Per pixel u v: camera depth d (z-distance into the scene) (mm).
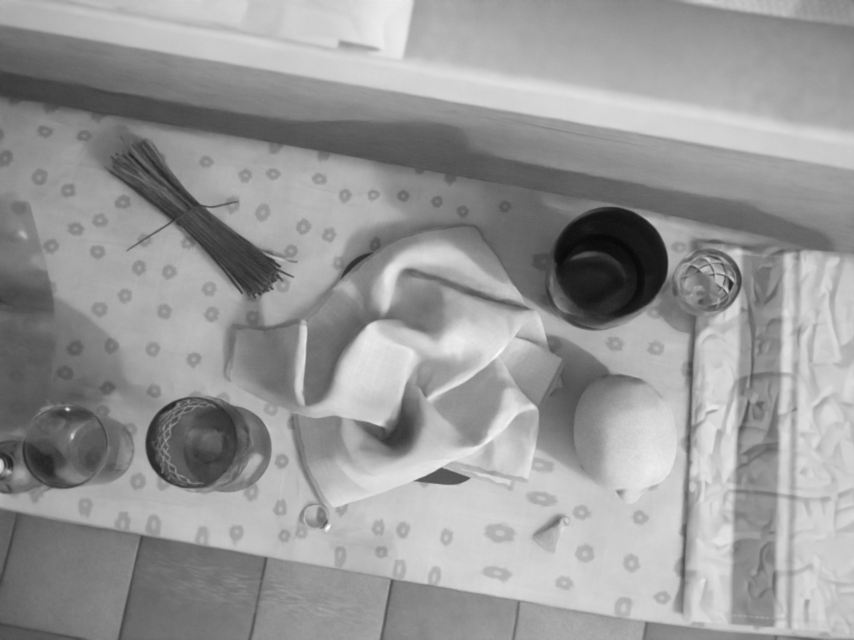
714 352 865
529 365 854
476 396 845
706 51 254
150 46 271
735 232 891
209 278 879
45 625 1689
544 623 1686
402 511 850
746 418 855
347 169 896
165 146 899
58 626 1688
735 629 843
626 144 866
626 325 872
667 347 869
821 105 252
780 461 850
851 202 908
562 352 869
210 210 888
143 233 885
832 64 254
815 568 838
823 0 245
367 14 251
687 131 262
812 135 252
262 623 1688
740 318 869
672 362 867
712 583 837
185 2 251
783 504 847
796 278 874
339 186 892
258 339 869
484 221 887
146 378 866
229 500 852
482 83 256
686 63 254
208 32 256
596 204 895
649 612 842
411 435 837
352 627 1686
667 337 870
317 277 879
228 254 860
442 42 255
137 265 881
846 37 255
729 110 252
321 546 848
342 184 893
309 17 250
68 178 893
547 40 255
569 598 844
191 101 958
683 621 843
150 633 1686
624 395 799
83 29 267
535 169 974
